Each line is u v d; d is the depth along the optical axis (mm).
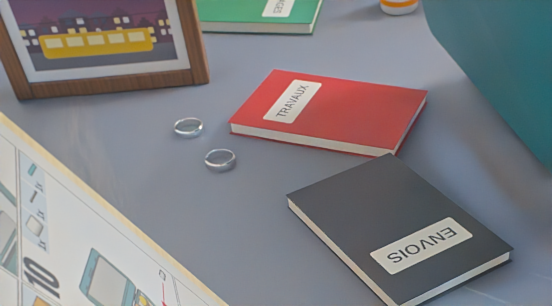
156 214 566
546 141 481
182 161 614
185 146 629
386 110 633
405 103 639
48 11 646
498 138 616
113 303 301
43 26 653
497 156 598
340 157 609
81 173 607
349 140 604
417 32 752
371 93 654
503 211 549
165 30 668
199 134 636
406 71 700
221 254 531
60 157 624
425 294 482
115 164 615
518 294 488
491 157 598
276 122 628
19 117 669
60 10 647
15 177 294
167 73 689
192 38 671
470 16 523
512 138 615
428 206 539
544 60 427
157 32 668
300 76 680
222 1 794
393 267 495
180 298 363
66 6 645
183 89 695
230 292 503
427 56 718
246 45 750
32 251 272
